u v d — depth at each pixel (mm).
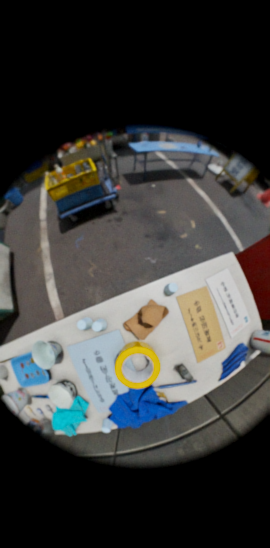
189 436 198
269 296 391
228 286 324
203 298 315
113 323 297
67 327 290
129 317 301
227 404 244
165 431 242
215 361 294
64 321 291
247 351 301
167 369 287
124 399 264
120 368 231
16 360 248
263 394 196
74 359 275
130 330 278
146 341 295
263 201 1367
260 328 313
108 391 267
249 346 303
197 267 329
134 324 272
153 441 216
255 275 436
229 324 308
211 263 334
